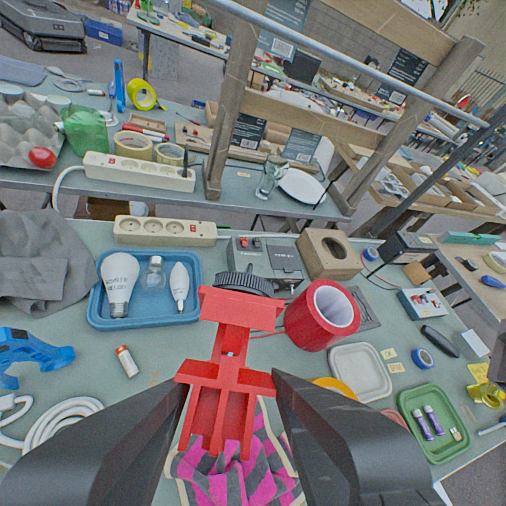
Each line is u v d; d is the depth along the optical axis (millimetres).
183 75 3188
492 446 471
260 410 359
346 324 407
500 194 1153
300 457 88
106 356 348
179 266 444
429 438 423
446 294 1919
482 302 743
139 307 405
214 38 1914
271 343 448
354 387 447
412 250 692
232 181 736
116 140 592
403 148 1319
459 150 575
